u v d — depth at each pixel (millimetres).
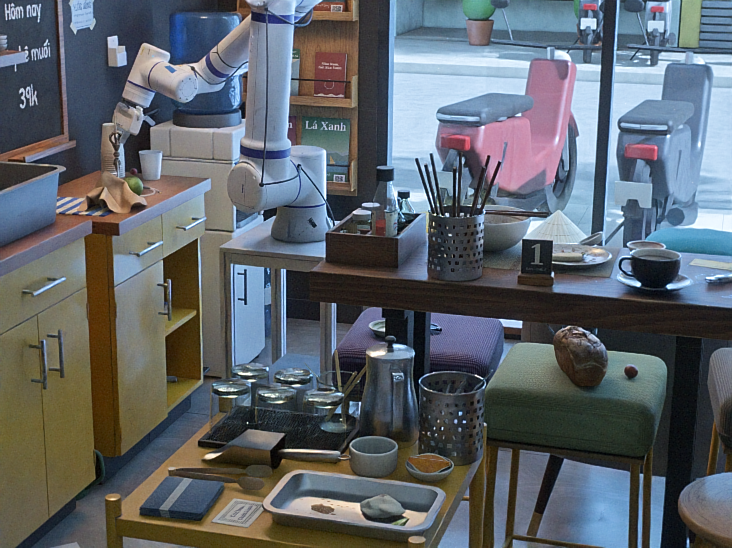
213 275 4979
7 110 4037
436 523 2009
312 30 5482
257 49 3957
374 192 5600
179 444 4474
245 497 2089
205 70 4354
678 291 2557
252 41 3966
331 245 2725
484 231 2745
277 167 4062
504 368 3026
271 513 2035
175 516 2014
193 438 2316
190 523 1999
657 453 3592
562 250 2812
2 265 3293
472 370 3095
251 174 4044
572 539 3837
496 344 3270
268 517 2022
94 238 3938
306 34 5494
